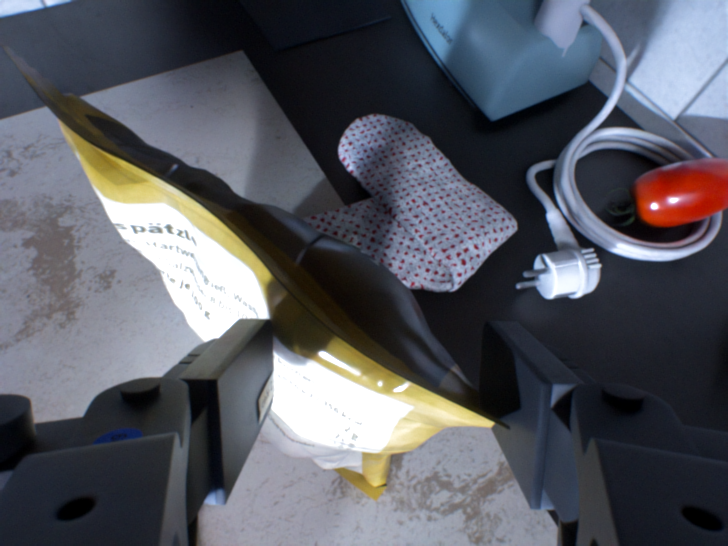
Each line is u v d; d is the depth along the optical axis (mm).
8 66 419
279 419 174
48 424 62
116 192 118
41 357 294
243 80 428
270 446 278
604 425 54
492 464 281
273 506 263
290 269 105
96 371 292
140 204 123
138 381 61
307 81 435
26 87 408
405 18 491
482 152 406
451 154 402
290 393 152
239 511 260
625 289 348
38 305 311
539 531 265
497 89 390
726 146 377
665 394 310
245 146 390
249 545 253
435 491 272
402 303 109
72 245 334
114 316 311
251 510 261
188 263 143
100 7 468
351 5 492
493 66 387
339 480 271
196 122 399
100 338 303
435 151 393
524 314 332
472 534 262
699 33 360
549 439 69
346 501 266
